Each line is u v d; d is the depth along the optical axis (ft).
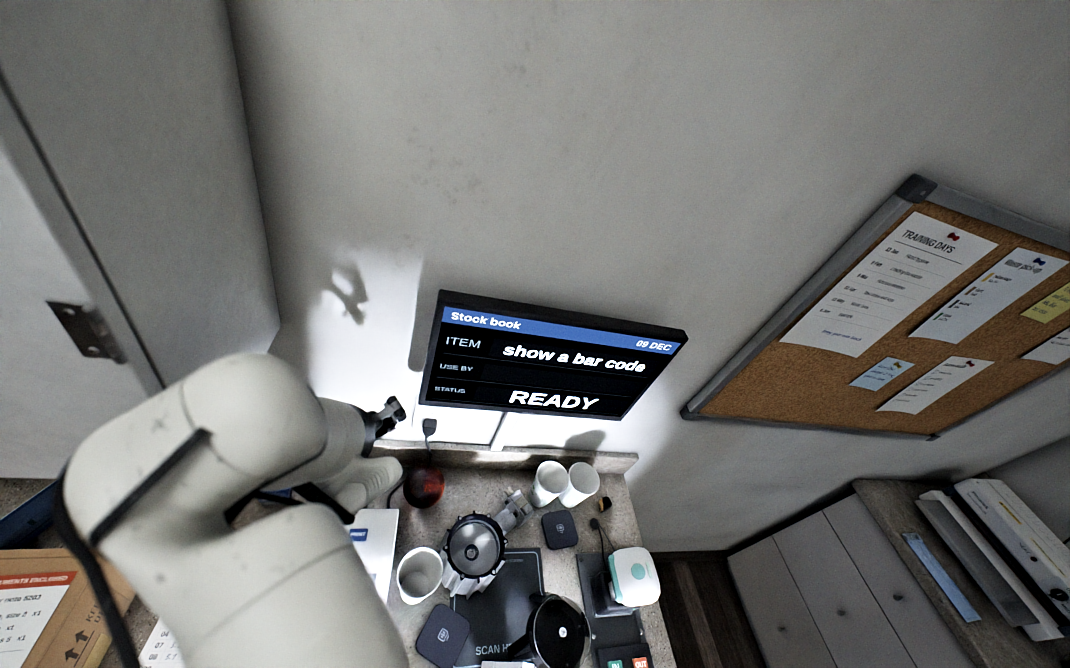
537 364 2.051
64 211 0.729
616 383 2.250
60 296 0.807
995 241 2.058
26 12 0.612
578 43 1.281
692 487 4.184
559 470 3.066
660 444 3.386
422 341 2.173
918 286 2.234
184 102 1.004
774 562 5.417
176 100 0.974
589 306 2.127
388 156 1.463
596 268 1.947
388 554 2.217
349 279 1.830
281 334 2.022
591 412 2.444
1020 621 3.542
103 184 0.800
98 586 0.517
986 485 4.293
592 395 2.312
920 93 1.518
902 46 1.395
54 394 1.004
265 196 1.517
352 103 1.330
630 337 1.981
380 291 1.899
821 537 4.882
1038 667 3.494
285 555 0.544
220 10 1.092
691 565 6.262
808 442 3.700
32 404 1.020
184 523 0.608
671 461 3.658
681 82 1.397
